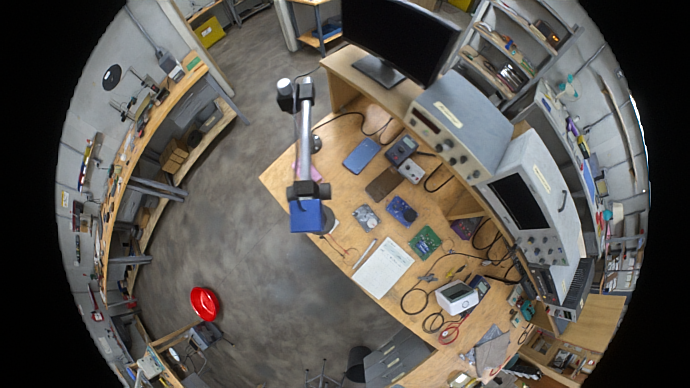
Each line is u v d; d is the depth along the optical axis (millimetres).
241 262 1437
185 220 1492
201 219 1499
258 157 1615
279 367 1230
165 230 1460
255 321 1332
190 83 787
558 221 203
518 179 244
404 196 683
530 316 526
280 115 1698
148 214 1281
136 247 1224
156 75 718
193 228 1479
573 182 1150
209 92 1020
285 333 1321
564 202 196
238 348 1250
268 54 1902
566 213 206
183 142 1470
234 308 1347
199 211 1513
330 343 1313
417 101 318
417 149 718
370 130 730
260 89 1773
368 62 435
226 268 1421
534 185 216
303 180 352
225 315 1324
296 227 343
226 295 1368
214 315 1193
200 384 578
